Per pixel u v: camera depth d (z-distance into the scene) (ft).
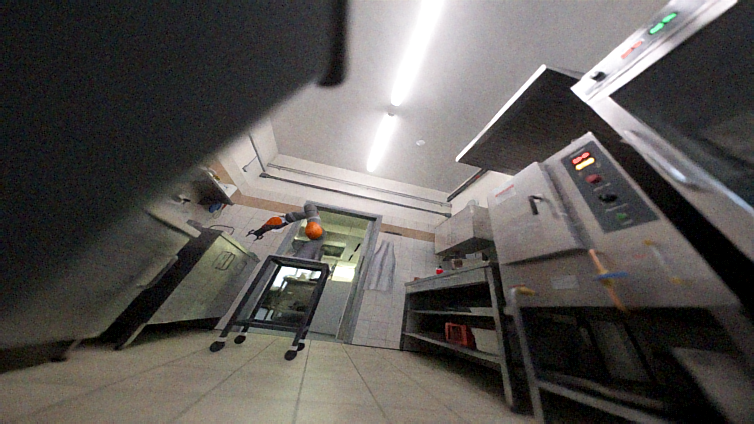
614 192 2.528
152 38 0.356
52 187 0.306
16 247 0.294
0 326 0.314
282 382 2.970
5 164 0.260
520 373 5.218
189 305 4.631
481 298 6.741
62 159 0.305
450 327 5.643
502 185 4.338
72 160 0.316
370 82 7.414
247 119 0.664
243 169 8.822
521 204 3.657
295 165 11.396
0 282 0.292
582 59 6.062
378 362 5.020
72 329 2.567
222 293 5.945
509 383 3.183
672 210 2.180
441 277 6.158
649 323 3.135
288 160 11.493
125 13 0.314
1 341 2.005
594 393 2.322
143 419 1.756
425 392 3.356
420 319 8.122
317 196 10.497
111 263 2.735
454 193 12.114
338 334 7.621
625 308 2.036
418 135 9.282
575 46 5.814
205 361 3.421
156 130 0.414
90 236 0.374
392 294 8.442
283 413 2.148
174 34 0.385
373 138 9.761
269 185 10.196
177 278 4.106
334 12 0.974
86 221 0.360
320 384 3.089
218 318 6.494
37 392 1.937
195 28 0.416
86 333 2.805
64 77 0.280
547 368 3.456
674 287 1.842
